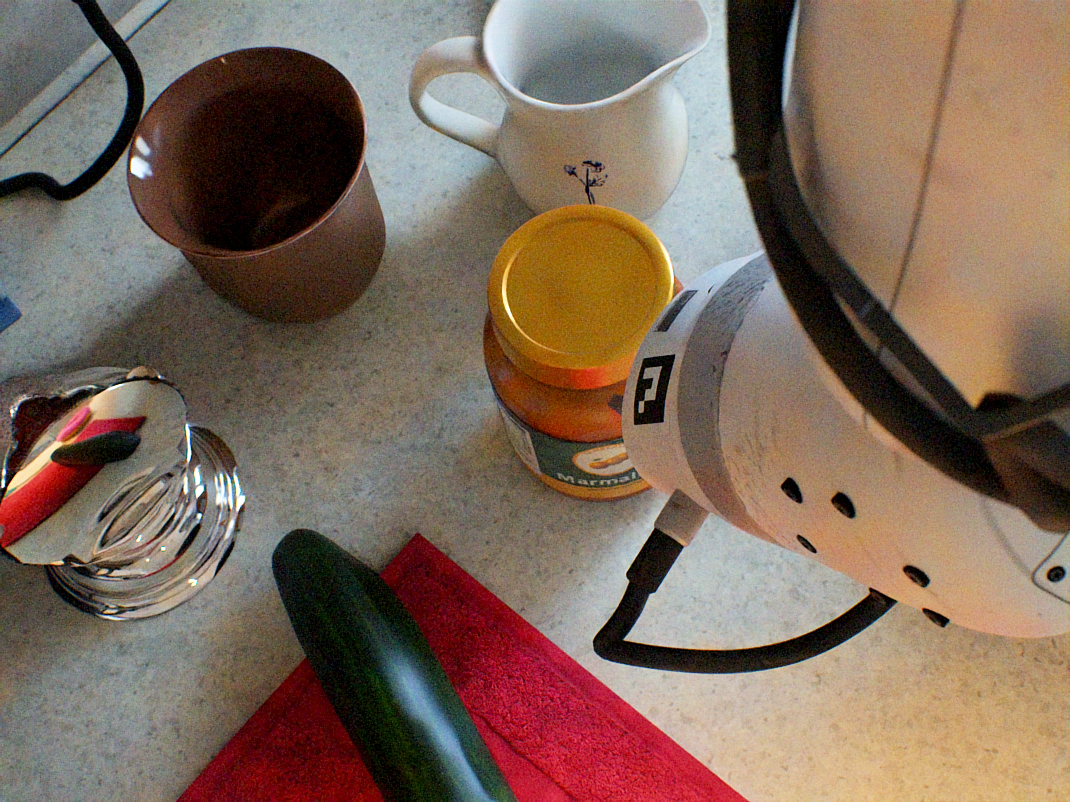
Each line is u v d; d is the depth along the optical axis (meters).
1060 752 0.473
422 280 0.579
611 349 0.438
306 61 0.529
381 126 0.613
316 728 0.502
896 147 0.160
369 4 0.643
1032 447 0.178
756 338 0.319
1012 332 0.175
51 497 0.444
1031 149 0.143
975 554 0.265
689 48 0.509
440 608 0.515
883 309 0.177
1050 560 0.264
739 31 0.179
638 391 0.388
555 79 0.585
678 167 0.556
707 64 0.607
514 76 0.540
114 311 0.590
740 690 0.494
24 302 0.597
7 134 0.631
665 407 0.372
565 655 0.502
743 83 0.182
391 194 0.598
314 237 0.511
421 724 0.460
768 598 0.507
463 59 0.519
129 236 0.605
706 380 0.334
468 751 0.462
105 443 0.449
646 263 0.451
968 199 0.157
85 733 0.516
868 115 0.162
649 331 0.399
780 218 0.187
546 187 0.548
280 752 0.500
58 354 0.584
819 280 0.191
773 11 0.179
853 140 0.169
